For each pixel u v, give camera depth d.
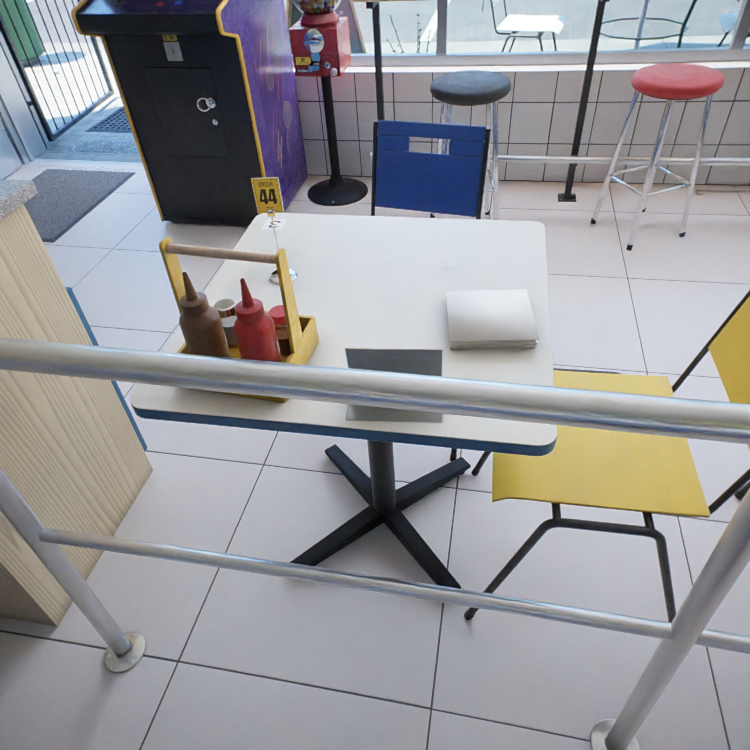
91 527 1.587
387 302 1.173
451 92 2.368
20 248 1.271
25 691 1.388
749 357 1.137
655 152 2.417
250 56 2.539
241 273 1.284
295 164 3.189
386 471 1.503
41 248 1.328
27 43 5.455
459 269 1.249
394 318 1.133
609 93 2.898
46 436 1.394
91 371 0.734
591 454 1.236
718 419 0.605
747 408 0.607
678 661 0.930
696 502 1.133
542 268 1.235
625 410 0.620
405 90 3.064
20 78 3.898
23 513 1.051
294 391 0.688
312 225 1.430
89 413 1.535
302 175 3.316
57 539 1.085
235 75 2.537
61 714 1.347
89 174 3.621
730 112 2.861
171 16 2.295
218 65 2.524
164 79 2.605
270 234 1.408
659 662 0.957
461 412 0.659
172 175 2.913
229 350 1.077
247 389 0.701
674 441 1.247
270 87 2.773
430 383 0.661
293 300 0.948
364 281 1.235
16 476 1.317
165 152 2.838
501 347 1.049
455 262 1.271
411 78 3.021
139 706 1.348
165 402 0.992
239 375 0.696
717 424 0.605
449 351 1.051
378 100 2.923
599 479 1.188
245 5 2.456
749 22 2.694
